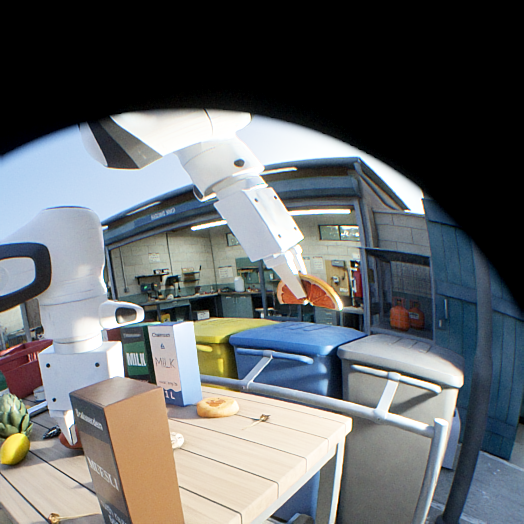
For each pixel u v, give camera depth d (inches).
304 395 39.85
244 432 26.38
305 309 257.54
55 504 21.24
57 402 18.19
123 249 224.94
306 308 256.33
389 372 35.53
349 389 43.09
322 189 95.46
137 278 245.39
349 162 73.24
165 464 14.77
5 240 10.71
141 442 13.63
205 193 12.47
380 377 36.80
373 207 99.30
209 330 56.80
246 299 265.53
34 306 126.71
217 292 306.15
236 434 26.23
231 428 27.25
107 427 12.51
